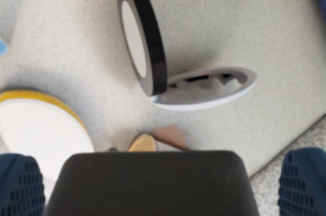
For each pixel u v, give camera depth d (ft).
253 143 1.321
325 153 0.497
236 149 1.313
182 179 0.262
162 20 1.170
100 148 1.216
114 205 0.241
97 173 0.270
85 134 1.101
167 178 0.264
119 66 1.173
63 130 1.082
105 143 1.216
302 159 0.485
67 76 1.148
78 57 1.143
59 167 1.103
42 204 0.561
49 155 1.089
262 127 1.315
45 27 1.106
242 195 0.247
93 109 1.185
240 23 1.221
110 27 1.143
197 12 1.186
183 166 0.275
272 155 1.347
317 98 1.335
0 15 1.075
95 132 1.202
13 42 1.097
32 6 1.087
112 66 1.169
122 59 1.170
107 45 1.152
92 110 1.185
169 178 0.264
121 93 1.192
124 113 1.207
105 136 1.211
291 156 0.508
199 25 1.196
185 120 1.253
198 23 1.194
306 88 1.318
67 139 1.090
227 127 1.289
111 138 1.216
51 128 1.074
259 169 1.348
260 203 1.360
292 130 1.342
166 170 0.272
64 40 1.124
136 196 0.248
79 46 1.137
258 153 1.334
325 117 1.344
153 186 0.256
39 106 1.055
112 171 0.272
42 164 1.091
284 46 1.268
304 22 1.265
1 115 1.040
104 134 1.209
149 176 0.266
